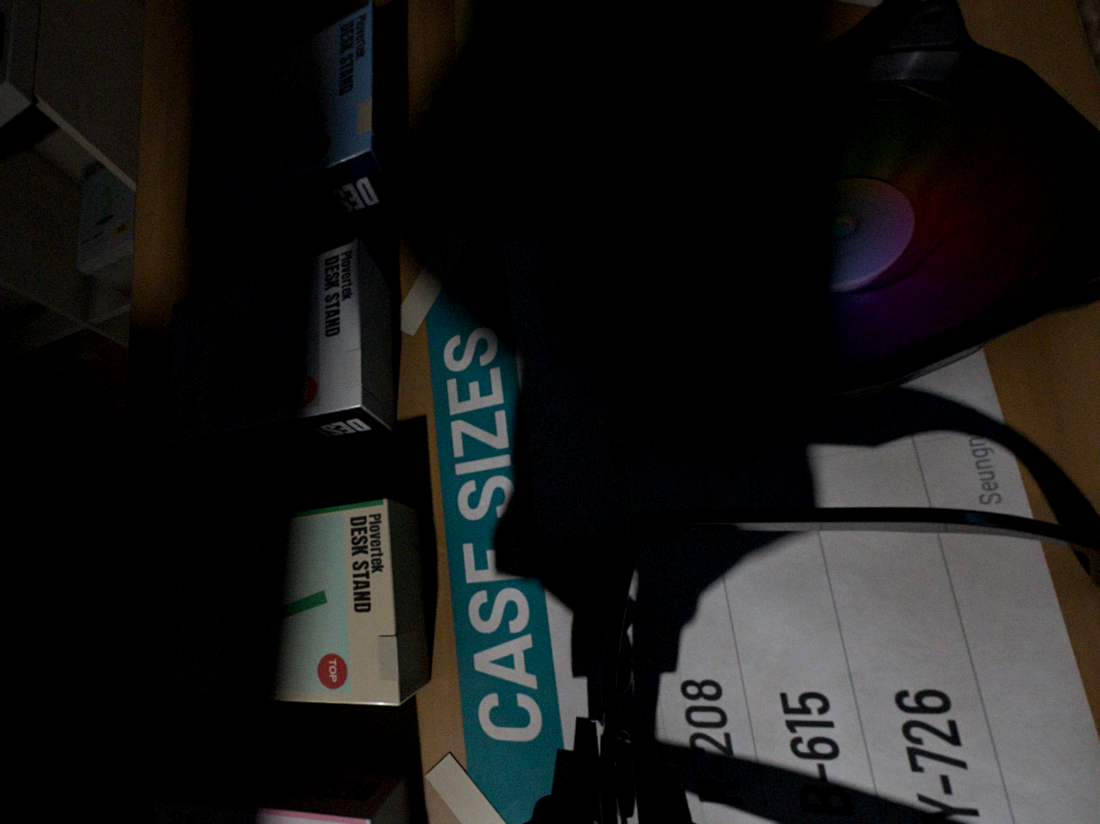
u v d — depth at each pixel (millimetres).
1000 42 152
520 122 218
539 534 192
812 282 148
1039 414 138
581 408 191
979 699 136
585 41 209
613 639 136
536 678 186
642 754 131
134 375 310
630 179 194
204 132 248
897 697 143
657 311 171
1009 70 132
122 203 915
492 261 215
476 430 208
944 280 137
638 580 175
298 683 184
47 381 1436
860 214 143
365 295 201
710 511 131
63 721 1679
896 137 146
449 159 231
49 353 1391
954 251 137
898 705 143
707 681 163
